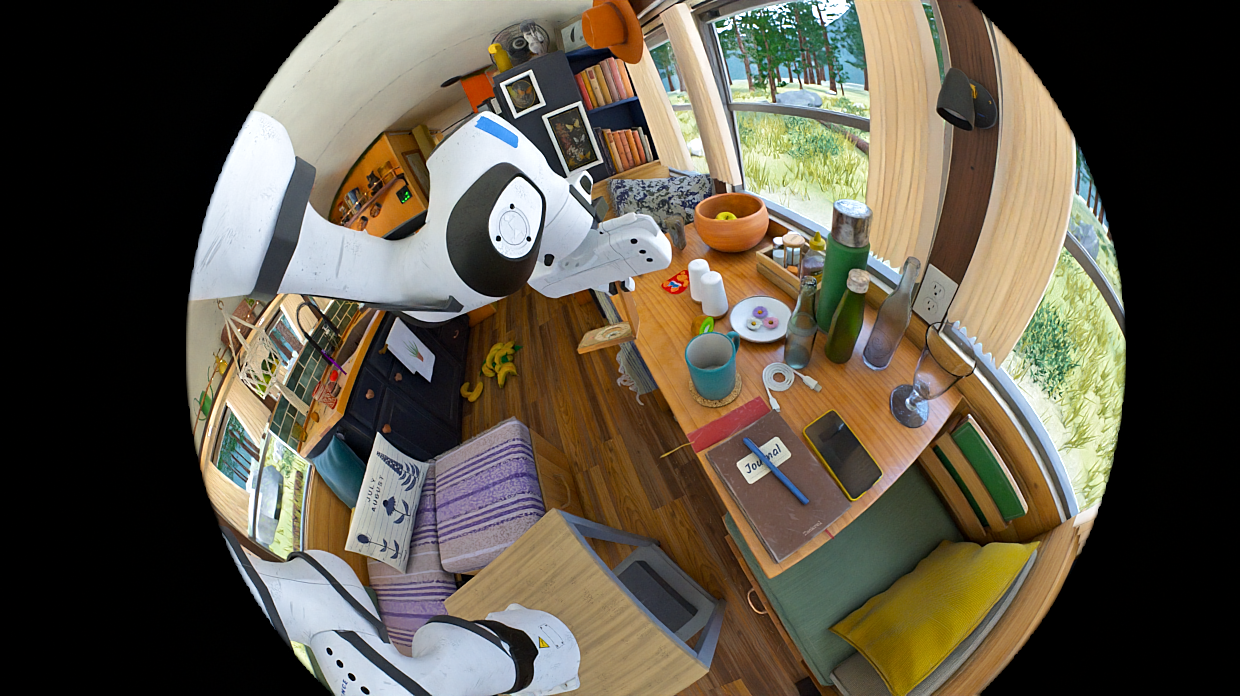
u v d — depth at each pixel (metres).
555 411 1.540
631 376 1.112
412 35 0.294
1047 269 0.099
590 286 0.400
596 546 1.034
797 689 0.415
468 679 0.107
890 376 0.441
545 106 0.844
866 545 0.453
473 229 0.156
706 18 0.422
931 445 0.421
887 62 0.167
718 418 0.498
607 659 0.261
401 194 1.382
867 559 0.430
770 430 0.441
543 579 0.364
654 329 0.677
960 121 0.113
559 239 0.275
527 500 0.770
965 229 0.245
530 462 0.901
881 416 0.405
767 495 0.377
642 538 0.817
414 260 0.172
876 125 0.277
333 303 1.150
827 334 0.535
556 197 0.248
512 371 1.777
